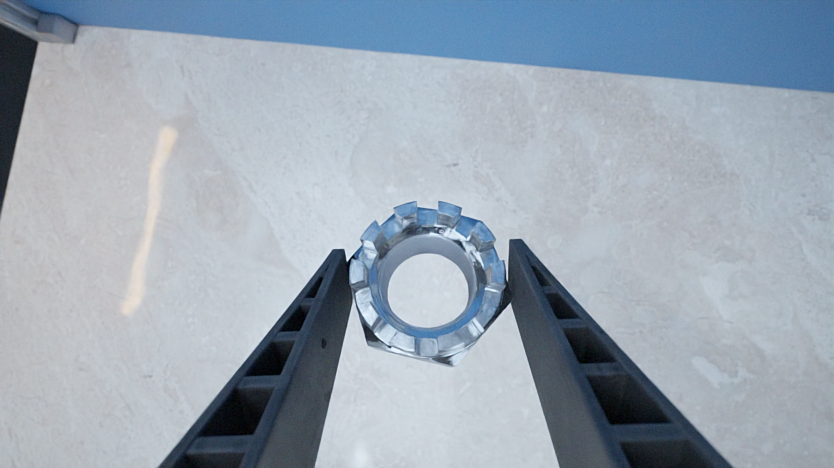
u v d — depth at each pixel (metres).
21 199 0.559
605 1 0.318
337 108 0.480
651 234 0.408
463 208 0.445
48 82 0.564
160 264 0.511
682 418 0.064
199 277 0.500
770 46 0.335
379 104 0.471
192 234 0.506
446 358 0.119
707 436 0.387
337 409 0.456
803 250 0.382
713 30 0.328
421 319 0.445
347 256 0.466
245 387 0.078
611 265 0.413
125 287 0.519
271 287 0.481
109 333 0.519
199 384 0.490
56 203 0.548
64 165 0.549
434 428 0.435
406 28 0.412
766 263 0.387
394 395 0.445
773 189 0.390
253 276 0.486
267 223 0.487
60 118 0.556
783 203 0.388
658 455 0.063
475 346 0.433
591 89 0.428
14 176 0.564
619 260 0.412
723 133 0.401
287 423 0.075
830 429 0.369
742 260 0.391
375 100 0.472
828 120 0.385
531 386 0.419
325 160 0.479
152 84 0.531
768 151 0.393
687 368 0.394
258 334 0.480
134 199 0.525
